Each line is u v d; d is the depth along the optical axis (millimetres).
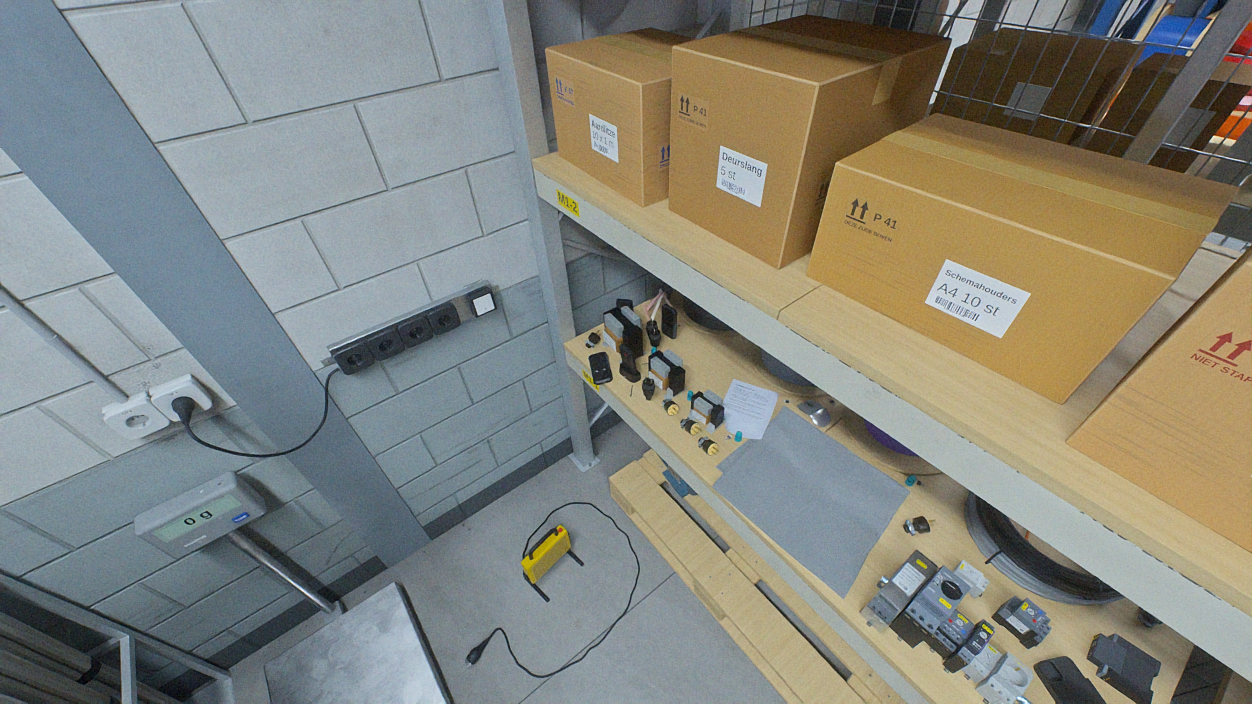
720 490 1276
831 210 761
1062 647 1005
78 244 908
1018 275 606
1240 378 448
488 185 1340
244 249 1072
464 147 1244
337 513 1639
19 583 1135
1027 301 612
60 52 773
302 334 1249
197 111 909
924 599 953
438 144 1202
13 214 839
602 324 1773
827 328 761
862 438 1373
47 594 1189
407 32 1041
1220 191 623
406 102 1111
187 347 1101
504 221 1430
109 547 1240
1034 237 575
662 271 1015
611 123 1009
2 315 897
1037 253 580
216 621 1573
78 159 846
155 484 1225
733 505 1247
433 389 1605
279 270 1137
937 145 750
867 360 709
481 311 1488
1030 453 590
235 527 1325
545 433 2112
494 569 1937
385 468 1662
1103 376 674
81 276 934
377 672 1624
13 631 1107
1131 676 948
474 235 1395
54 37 762
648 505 1957
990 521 1114
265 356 1216
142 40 822
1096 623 1035
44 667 1182
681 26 1441
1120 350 709
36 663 1165
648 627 1772
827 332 754
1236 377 450
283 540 1562
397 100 1098
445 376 1606
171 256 996
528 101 1171
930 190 647
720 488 1280
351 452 1533
